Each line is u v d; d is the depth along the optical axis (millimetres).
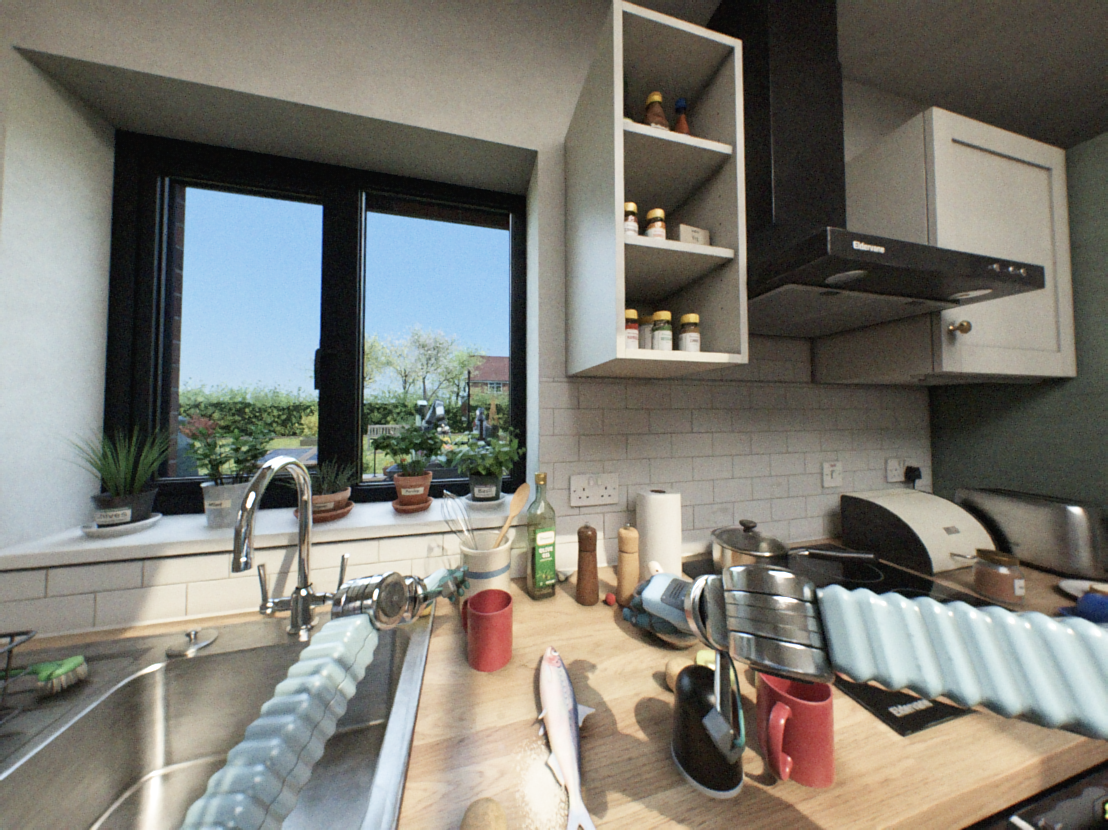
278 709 304
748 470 1058
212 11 744
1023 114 1382
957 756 413
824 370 1094
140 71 708
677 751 401
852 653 219
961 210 870
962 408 1191
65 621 645
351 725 625
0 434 647
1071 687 179
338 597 414
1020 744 428
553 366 916
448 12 875
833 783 383
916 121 872
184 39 729
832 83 878
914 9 1020
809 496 1116
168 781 535
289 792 274
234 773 264
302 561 656
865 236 549
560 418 907
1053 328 957
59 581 644
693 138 672
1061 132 1471
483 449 956
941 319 825
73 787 457
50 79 720
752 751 419
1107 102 1329
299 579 654
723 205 719
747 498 1053
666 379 994
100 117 818
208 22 741
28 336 687
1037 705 180
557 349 921
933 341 839
